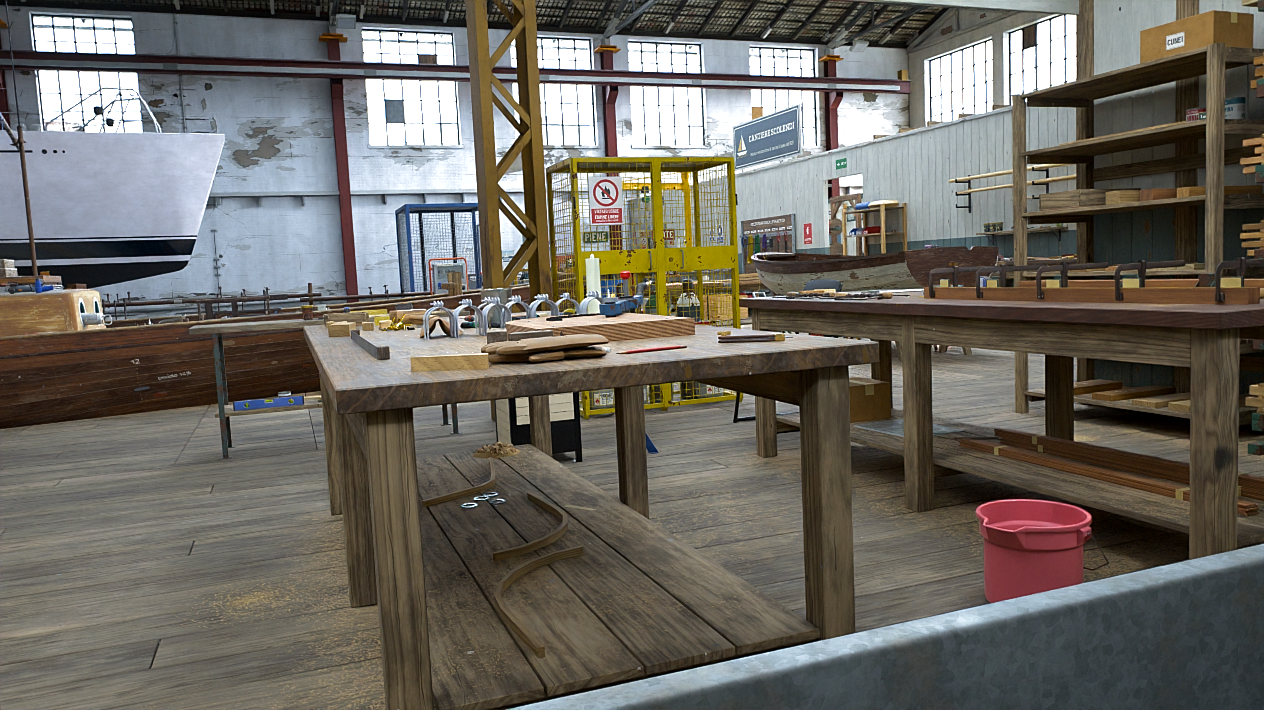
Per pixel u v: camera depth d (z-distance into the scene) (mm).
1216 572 610
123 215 15321
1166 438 4700
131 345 7475
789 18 23903
